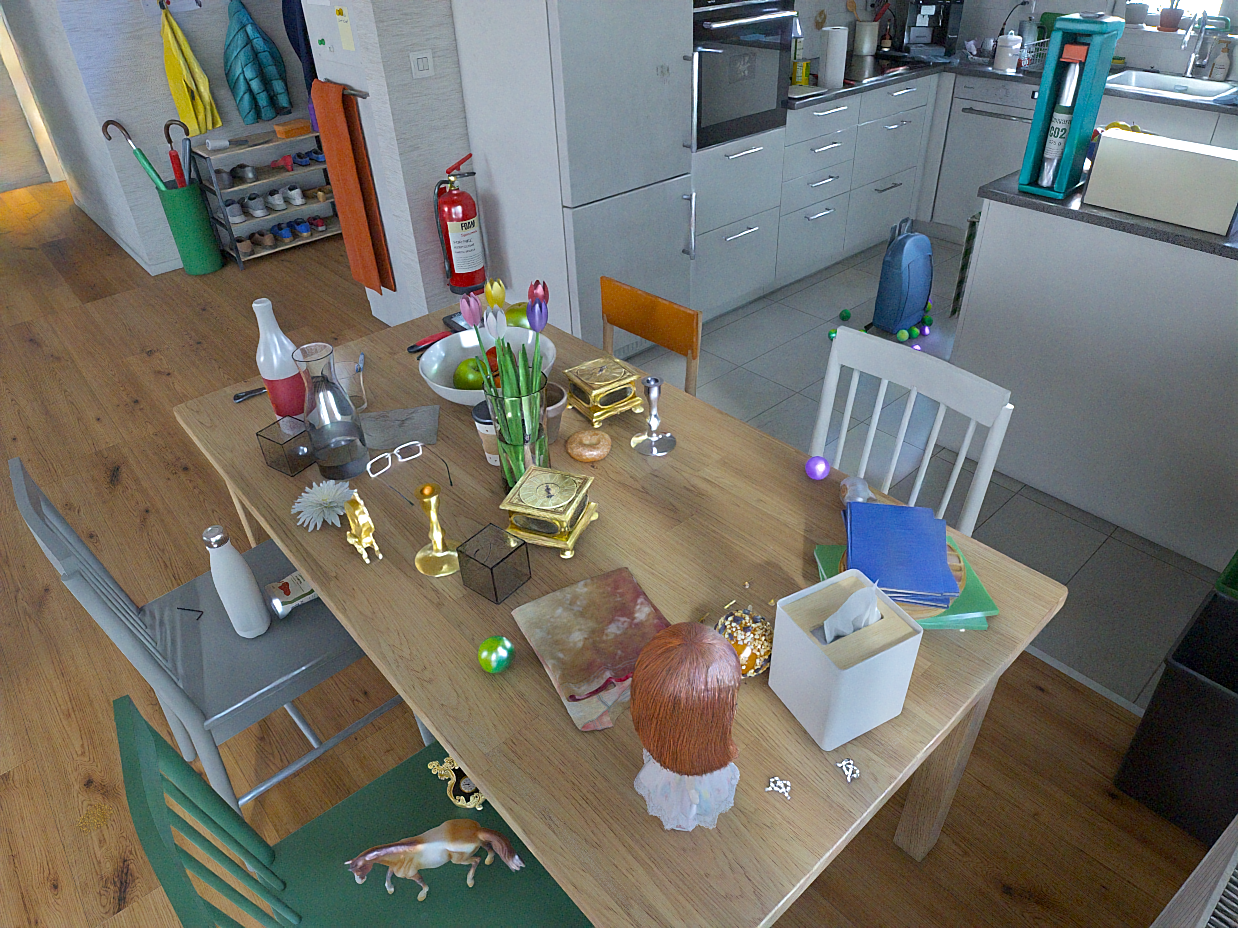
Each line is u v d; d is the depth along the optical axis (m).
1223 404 2.066
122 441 3.039
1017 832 1.660
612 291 2.103
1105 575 2.264
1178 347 2.095
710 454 1.541
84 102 4.034
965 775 1.775
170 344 3.713
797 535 1.341
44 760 1.882
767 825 0.927
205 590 1.694
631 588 1.231
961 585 1.151
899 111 3.888
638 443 1.567
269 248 4.508
